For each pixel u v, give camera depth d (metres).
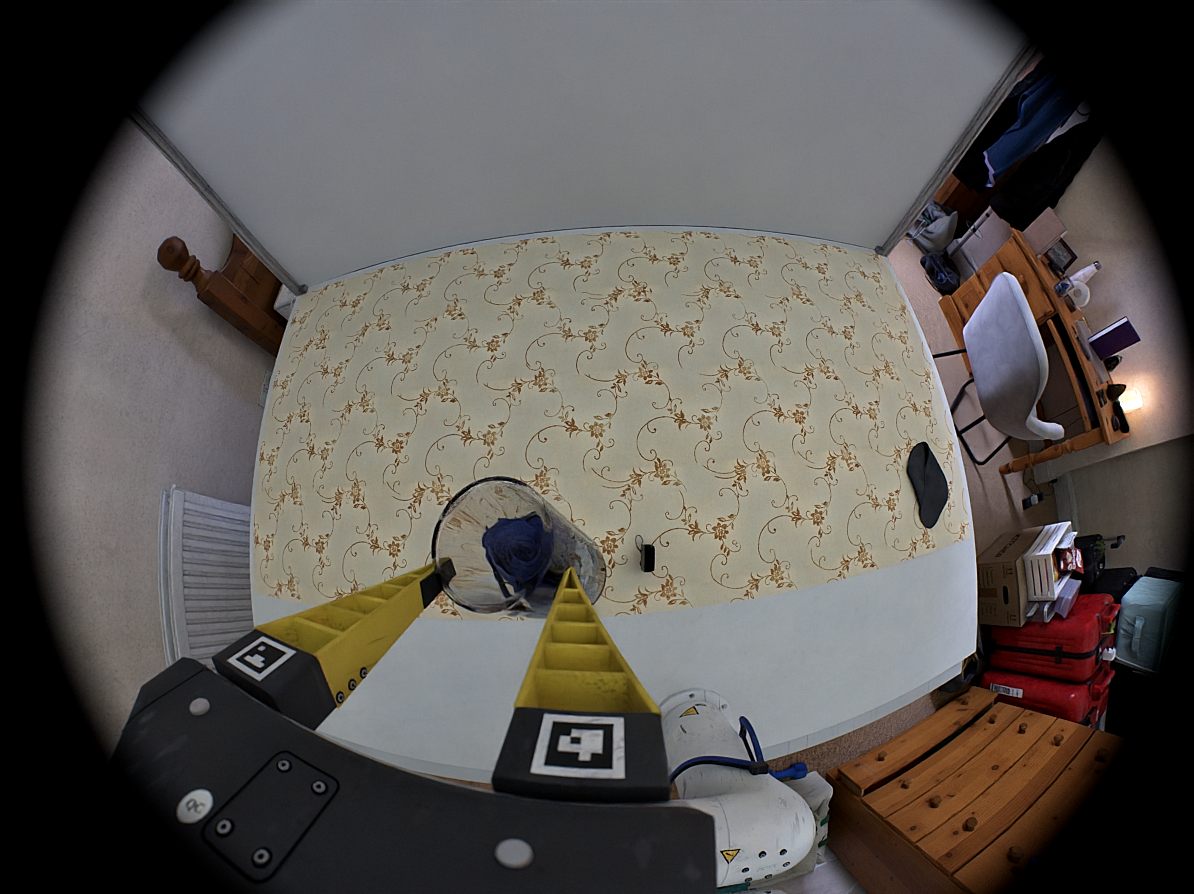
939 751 0.690
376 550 0.504
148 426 0.450
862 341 0.608
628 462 0.544
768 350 0.596
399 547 0.506
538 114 0.411
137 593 0.341
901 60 0.217
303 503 0.520
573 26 0.263
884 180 0.481
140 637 0.310
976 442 1.299
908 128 0.340
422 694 0.448
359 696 0.438
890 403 0.575
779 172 0.524
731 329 0.606
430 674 0.458
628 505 0.527
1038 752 0.352
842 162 0.469
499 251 0.654
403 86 0.299
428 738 0.427
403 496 0.527
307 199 0.431
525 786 0.050
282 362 0.598
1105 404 0.557
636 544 0.507
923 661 0.448
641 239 0.661
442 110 0.365
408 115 0.354
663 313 0.612
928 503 0.514
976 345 0.896
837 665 0.460
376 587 0.128
